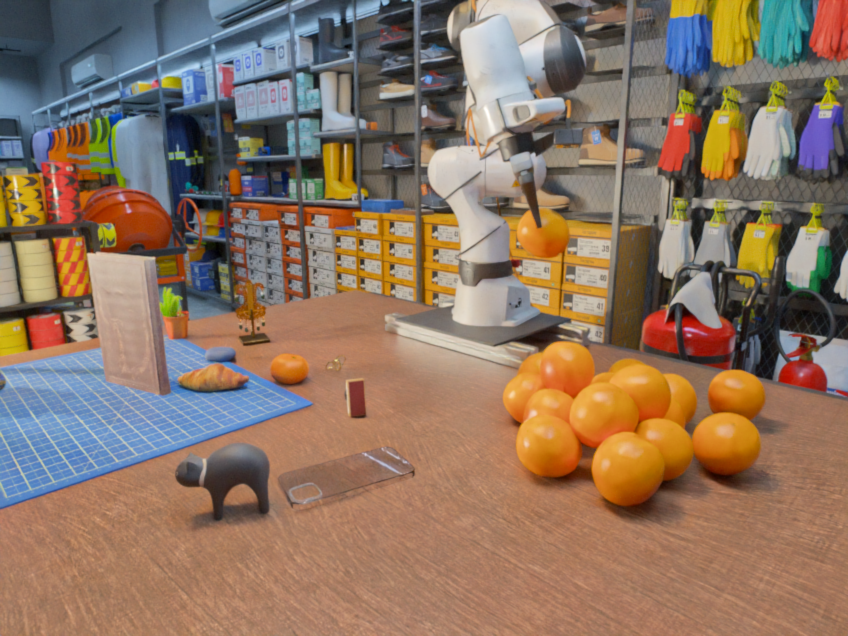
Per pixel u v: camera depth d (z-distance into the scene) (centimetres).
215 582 52.9
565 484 69.6
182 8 577.5
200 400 95.3
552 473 68.9
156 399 95.8
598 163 251.2
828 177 191.0
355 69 336.9
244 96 442.2
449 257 295.1
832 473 71.2
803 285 198.6
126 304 96.4
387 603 50.3
